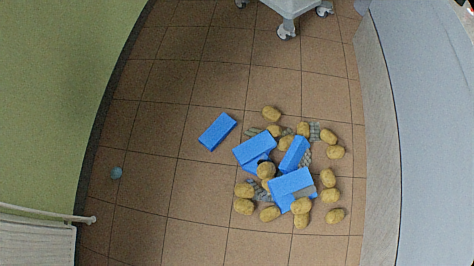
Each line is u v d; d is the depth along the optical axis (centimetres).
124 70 140.6
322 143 118.9
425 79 65.0
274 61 137.2
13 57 54.6
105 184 115.8
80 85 101.5
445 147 52.8
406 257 61.0
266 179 108.9
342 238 101.7
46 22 67.1
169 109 129.1
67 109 94.1
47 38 70.7
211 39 145.1
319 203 108.7
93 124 117.3
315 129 121.7
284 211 103.9
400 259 64.3
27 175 69.4
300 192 105.6
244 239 104.8
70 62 90.1
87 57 102.5
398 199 77.4
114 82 132.7
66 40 83.3
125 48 137.5
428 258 48.6
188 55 141.4
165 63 140.2
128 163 119.5
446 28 46.0
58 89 85.5
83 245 103.9
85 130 111.0
